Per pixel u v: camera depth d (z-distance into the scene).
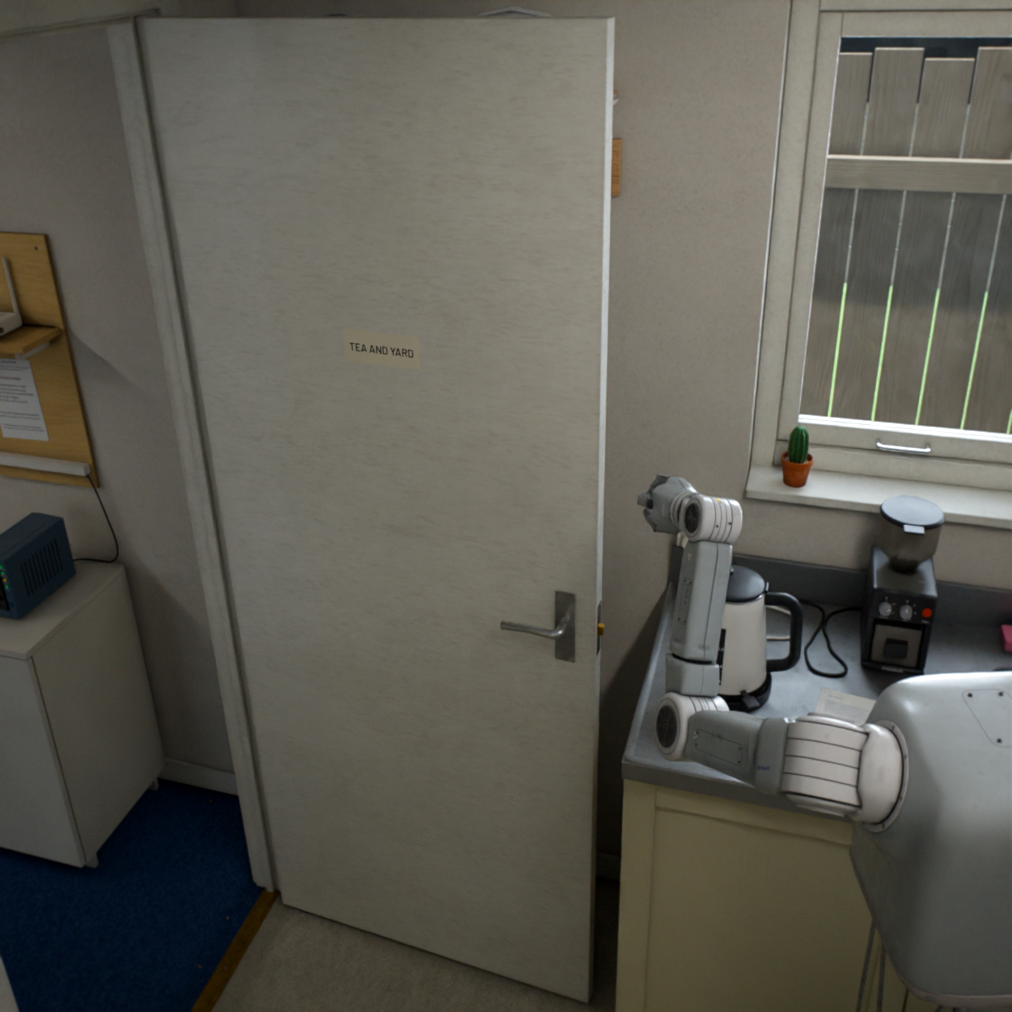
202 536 2.353
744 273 2.034
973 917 1.148
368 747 2.387
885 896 1.258
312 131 1.796
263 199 1.887
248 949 2.653
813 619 2.222
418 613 2.164
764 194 1.961
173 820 3.044
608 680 2.548
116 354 2.572
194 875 2.865
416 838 2.457
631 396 2.214
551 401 1.844
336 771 2.462
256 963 2.616
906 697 1.255
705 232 2.023
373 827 2.497
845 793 1.205
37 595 2.675
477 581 2.072
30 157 2.406
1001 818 1.098
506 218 1.733
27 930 2.722
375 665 2.271
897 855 1.205
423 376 1.920
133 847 2.958
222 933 2.697
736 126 1.925
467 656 2.163
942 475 2.189
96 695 2.792
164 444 2.648
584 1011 2.477
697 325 2.106
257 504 2.201
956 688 1.255
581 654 2.053
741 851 1.909
